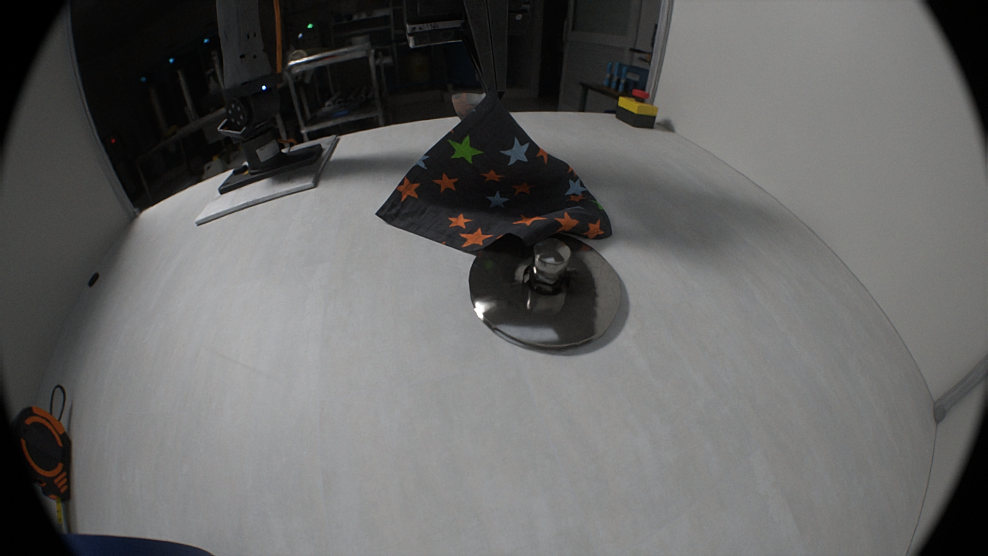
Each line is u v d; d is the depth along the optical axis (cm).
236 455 10.5
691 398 14.2
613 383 15.3
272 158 33.7
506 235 23.4
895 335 13.7
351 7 263.0
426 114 302.3
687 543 8.3
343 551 8.3
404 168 34.7
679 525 9.1
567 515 10.3
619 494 10.9
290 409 13.3
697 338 17.3
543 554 9.0
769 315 18.3
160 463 8.0
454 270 21.7
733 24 29.3
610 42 186.5
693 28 38.1
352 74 364.3
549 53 373.9
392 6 305.2
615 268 22.2
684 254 23.7
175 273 20.8
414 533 9.6
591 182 32.6
